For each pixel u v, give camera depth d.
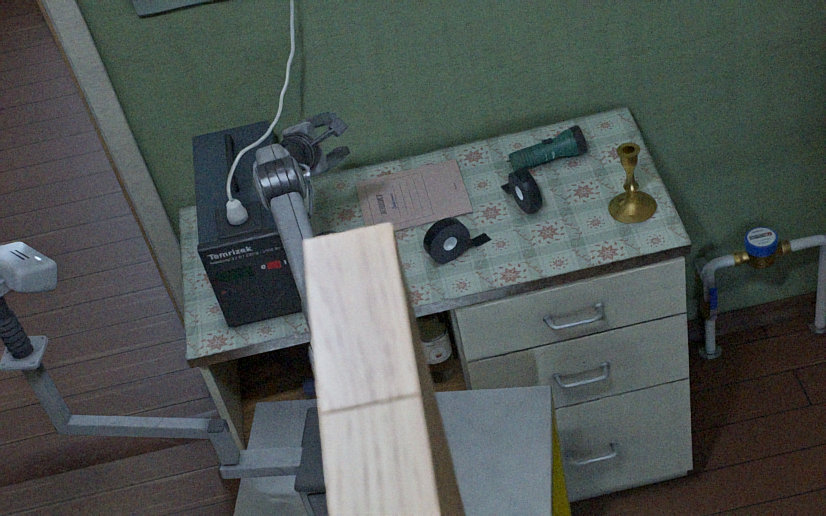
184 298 2.484
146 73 2.468
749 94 2.756
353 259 0.573
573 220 2.478
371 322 0.545
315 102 2.578
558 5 2.522
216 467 3.180
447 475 0.607
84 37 2.379
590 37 2.586
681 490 2.939
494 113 2.673
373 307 0.551
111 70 2.451
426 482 0.483
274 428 2.410
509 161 2.597
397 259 0.570
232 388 2.620
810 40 2.686
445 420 2.364
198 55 2.461
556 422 2.443
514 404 2.367
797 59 2.714
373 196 2.602
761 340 3.209
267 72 2.512
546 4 2.515
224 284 2.325
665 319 2.508
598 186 2.534
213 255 2.274
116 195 3.973
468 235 2.433
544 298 2.410
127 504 3.141
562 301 2.424
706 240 3.033
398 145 2.687
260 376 2.731
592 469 2.798
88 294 3.681
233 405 2.583
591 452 2.756
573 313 2.451
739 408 3.075
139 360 3.471
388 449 0.497
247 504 2.298
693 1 2.570
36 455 3.285
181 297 2.854
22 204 4.007
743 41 2.658
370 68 2.546
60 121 4.282
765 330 3.230
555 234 2.458
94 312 3.626
